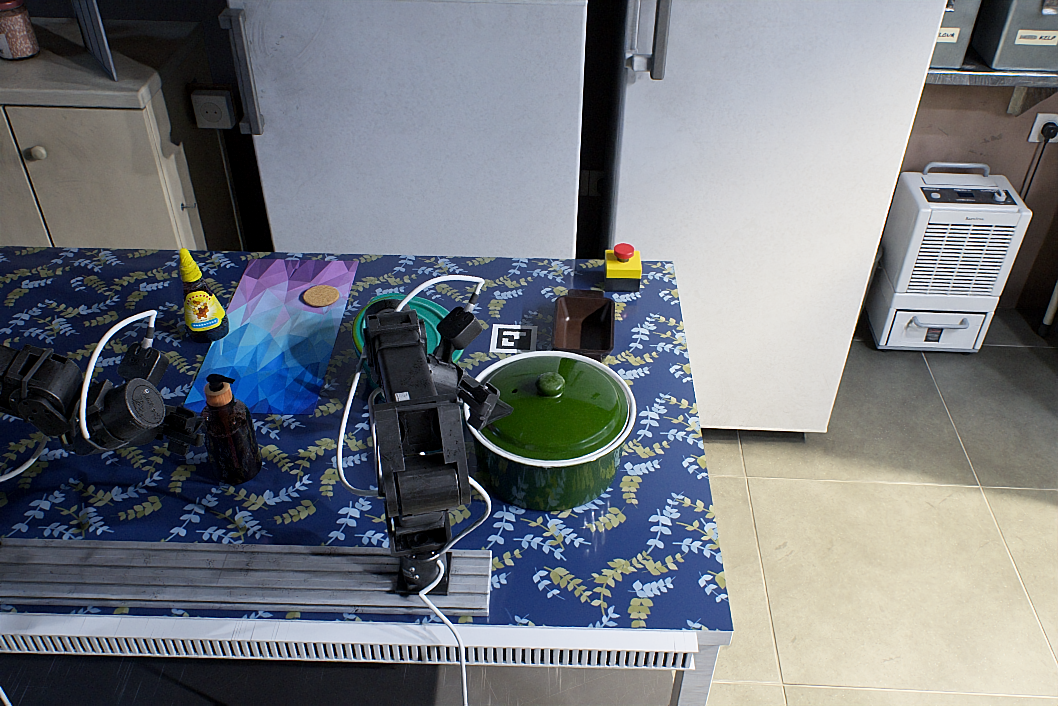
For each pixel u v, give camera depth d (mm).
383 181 2083
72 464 1489
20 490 1445
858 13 1822
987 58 2393
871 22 1832
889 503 2403
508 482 1399
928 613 2147
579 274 1916
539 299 1847
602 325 1773
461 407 1603
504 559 1356
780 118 1962
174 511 1417
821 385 2407
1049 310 2894
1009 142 2709
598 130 2739
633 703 1708
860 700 1977
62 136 2092
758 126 1976
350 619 1274
